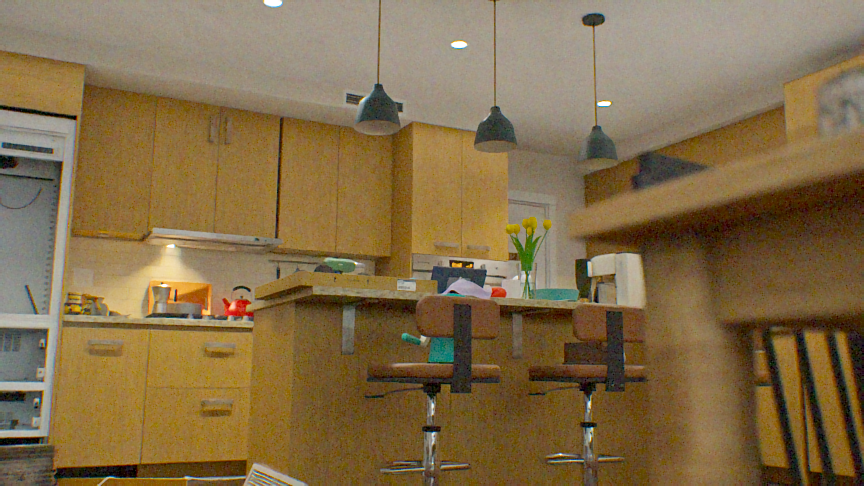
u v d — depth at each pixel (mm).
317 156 5487
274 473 3033
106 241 5045
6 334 4657
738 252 594
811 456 4340
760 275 574
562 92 5315
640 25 4291
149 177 4942
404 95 5399
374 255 5578
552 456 3146
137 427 4387
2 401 4598
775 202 532
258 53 4713
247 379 4705
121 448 4334
